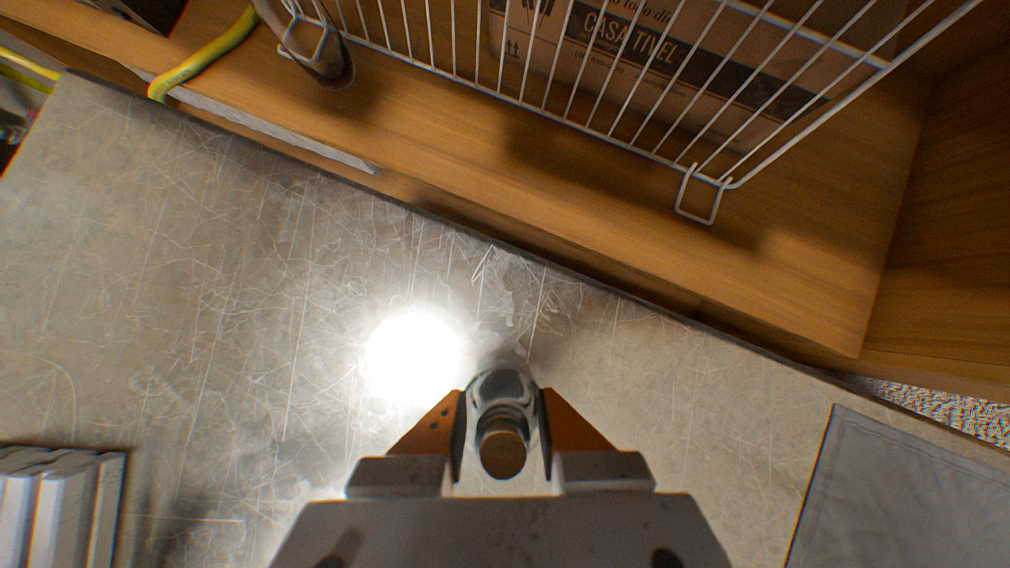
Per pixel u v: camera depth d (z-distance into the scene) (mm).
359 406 192
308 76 432
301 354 194
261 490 186
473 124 431
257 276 198
